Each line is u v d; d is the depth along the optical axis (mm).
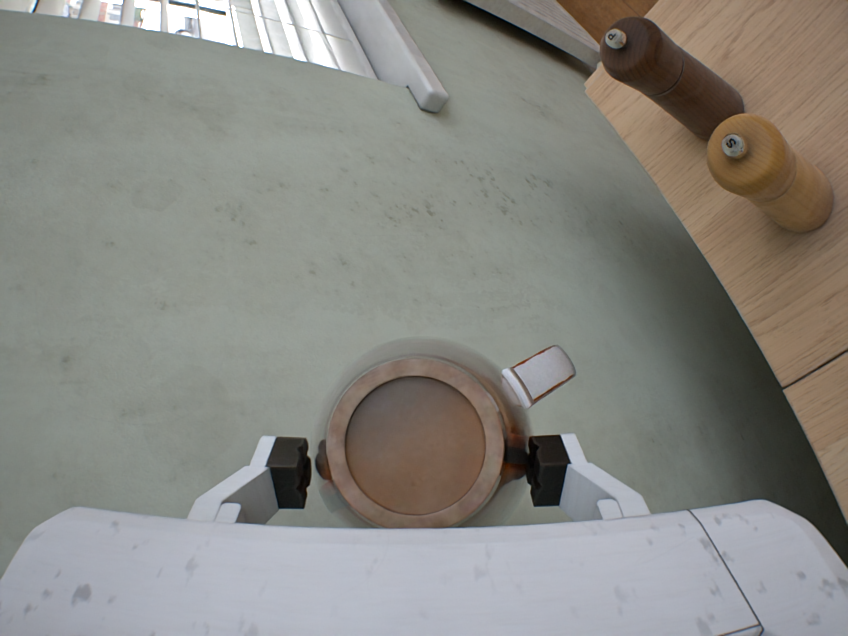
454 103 632
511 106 737
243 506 137
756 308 383
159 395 246
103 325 247
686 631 83
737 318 784
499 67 824
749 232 386
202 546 105
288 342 308
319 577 99
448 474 144
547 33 1001
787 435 655
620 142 964
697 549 102
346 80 524
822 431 334
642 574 98
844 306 324
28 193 258
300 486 152
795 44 336
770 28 351
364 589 97
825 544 95
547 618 90
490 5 898
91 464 208
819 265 339
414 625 89
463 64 739
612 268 604
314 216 380
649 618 87
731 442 540
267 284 323
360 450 146
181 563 100
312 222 376
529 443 162
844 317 324
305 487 155
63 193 273
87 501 198
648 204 832
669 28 428
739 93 382
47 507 186
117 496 207
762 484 532
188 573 97
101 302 253
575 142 801
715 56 395
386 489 143
